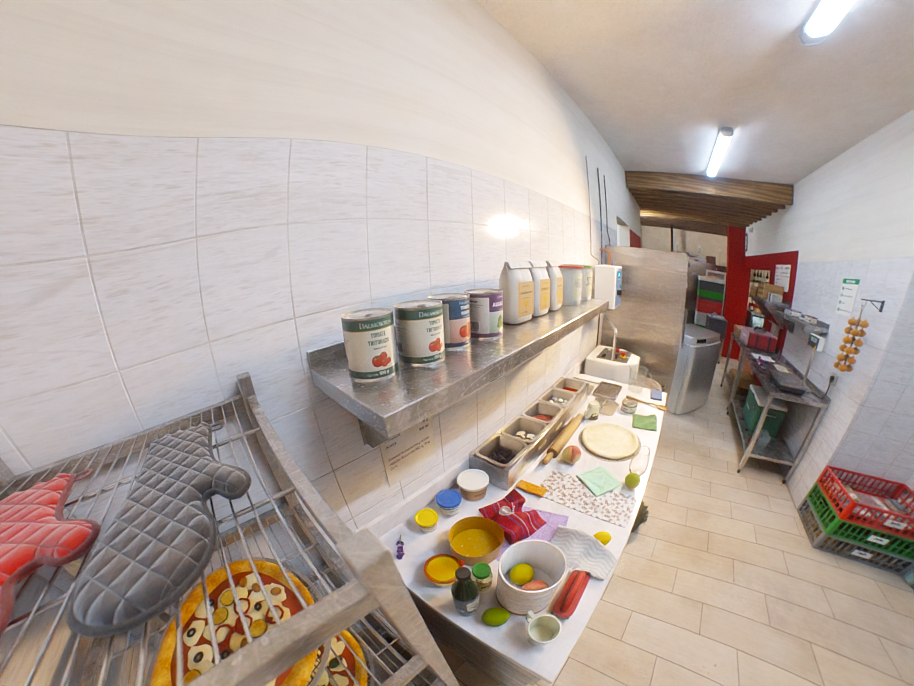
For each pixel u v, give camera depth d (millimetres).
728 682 452
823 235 1191
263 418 377
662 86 1018
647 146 2026
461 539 798
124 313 246
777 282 2206
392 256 710
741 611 689
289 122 397
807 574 681
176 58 186
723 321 3883
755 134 1102
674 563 1138
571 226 1593
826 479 889
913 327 525
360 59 446
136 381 274
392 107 574
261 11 240
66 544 77
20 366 129
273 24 268
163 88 193
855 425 793
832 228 1068
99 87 131
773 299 2013
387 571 157
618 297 1942
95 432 212
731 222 3455
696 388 2666
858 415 779
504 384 1258
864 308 800
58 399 169
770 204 1933
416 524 863
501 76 862
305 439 595
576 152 1566
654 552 1274
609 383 1805
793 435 1448
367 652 384
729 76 720
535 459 1169
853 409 813
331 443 655
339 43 387
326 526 208
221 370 421
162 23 150
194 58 205
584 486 990
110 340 231
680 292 1927
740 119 1022
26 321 132
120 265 228
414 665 233
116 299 232
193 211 312
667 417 2802
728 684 446
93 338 208
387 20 439
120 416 248
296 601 298
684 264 1839
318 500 238
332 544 669
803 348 1532
